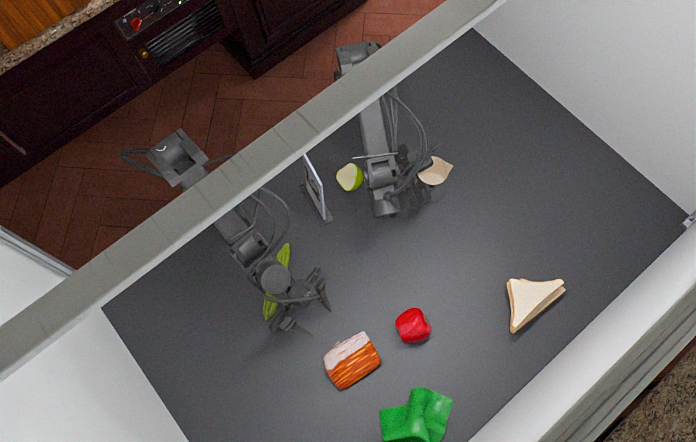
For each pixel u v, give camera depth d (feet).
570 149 5.464
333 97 2.001
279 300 4.076
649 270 4.599
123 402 3.918
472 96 5.727
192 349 4.902
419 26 2.100
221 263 5.179
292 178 5.468
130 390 4.226
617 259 5.045
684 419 4.399
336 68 9.320
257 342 4.902
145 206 8.538
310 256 5.170
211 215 1.857
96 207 8.564
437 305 4.958
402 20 9.627
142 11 7.011
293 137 1.948
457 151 5.505
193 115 9.096
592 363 2.729
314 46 9.501
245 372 4.813
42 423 2.735
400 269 5.091
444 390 4.695
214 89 9.263
